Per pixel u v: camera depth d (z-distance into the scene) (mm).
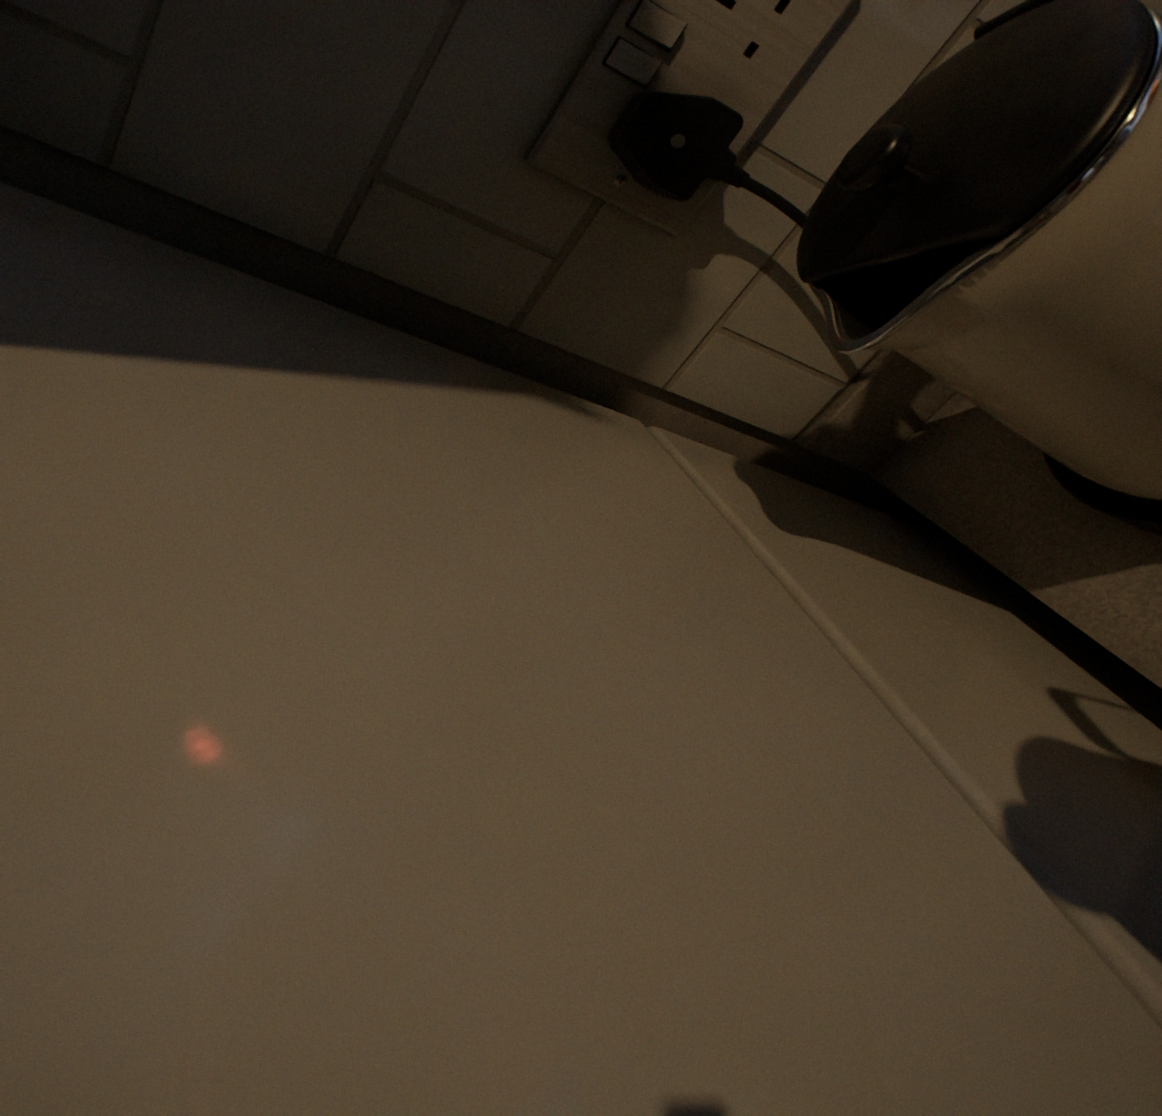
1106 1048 136
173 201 369
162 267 315
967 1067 118
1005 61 230
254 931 90
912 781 194
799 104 377
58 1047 72
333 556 172
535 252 405
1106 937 169
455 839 115
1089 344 243
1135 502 357
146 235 377
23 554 130
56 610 121
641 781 147
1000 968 143
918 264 330
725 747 171
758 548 326
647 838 133
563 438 344
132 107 337
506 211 389
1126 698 363
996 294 231
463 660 158
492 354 446
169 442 186
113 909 85
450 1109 82
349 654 143
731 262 425
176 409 204
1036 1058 126
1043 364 254
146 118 341
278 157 358
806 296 445
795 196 406
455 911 104
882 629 296
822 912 135
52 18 314
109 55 324
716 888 129
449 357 389
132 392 201
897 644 287
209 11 320
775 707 198
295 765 114
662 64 349
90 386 194
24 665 109
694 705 182
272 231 379
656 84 354
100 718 107
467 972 97
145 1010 78
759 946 122
